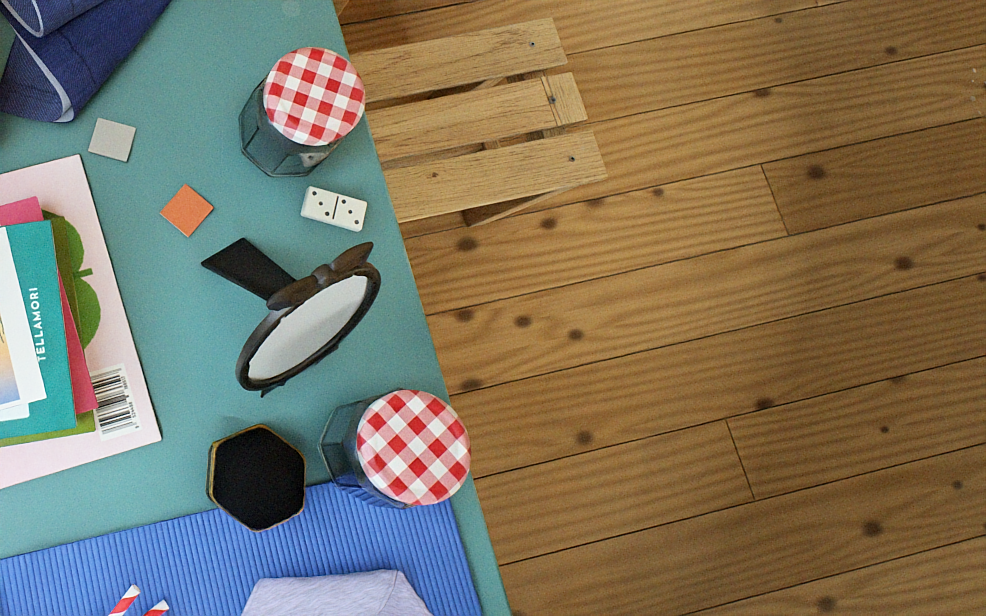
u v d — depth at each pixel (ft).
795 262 4.013
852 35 4.315
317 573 1.602
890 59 4.292
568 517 3.688
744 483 3.757
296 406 1.687
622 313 3.916
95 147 1.787
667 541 3.683
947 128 4.216
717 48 4.262
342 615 1.554
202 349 1.705
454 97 3.209
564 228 4.001
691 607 3.623
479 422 3.768
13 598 1.568
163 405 1.675
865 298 3.987
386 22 4.212
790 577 3.671
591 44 4.235
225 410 1.678
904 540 3.730
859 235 4.060
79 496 1.628
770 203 4.078
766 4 4.335
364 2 4.232
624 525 3.691
